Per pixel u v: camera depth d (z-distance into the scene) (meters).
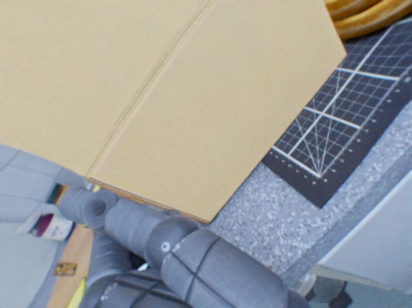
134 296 0.051
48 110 0.129
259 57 0.171
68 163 0.147
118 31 0.125
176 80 0.152
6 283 0.574
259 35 0.162
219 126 0.185
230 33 0.152
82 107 0.135
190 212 0.218
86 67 0.126
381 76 0.174
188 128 0.173
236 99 0.180
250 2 0.147
